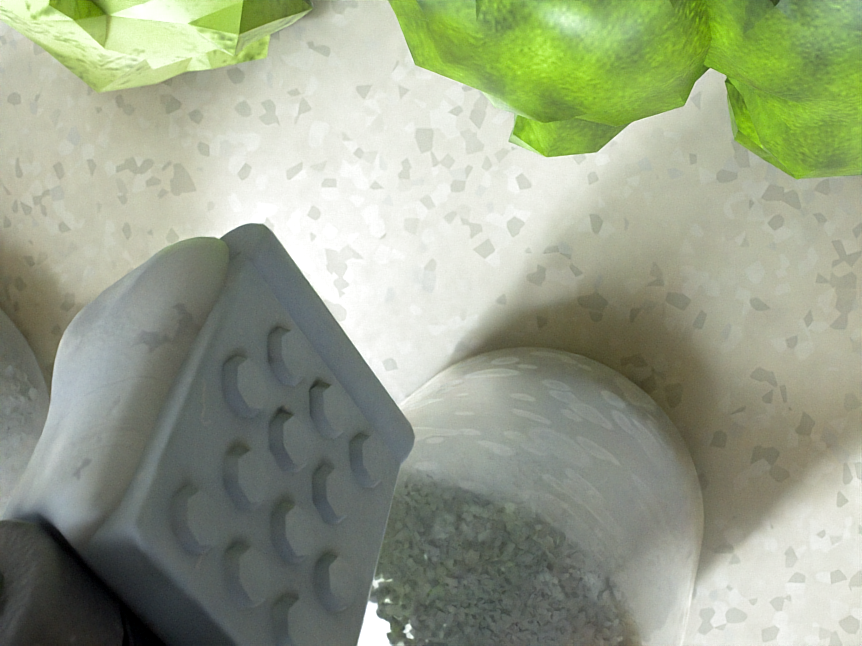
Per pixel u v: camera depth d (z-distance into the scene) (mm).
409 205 240
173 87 248
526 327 238
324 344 72
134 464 58
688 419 233
